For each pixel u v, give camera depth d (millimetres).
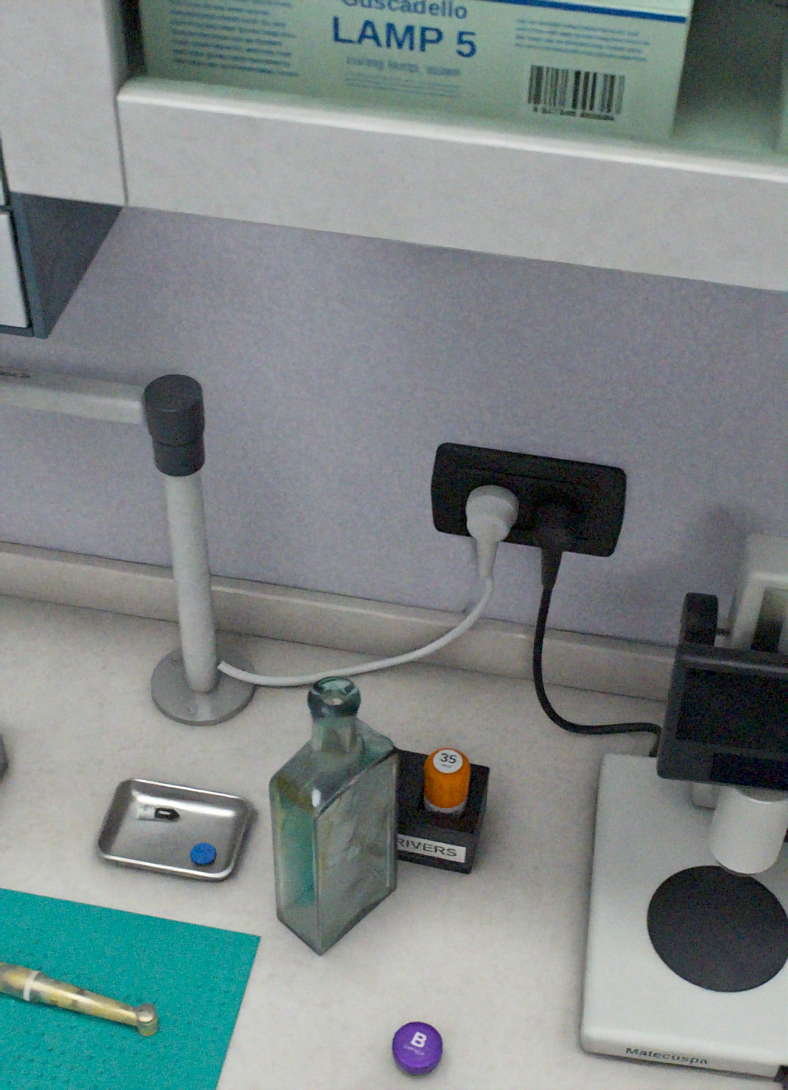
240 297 1068
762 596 979
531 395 1079
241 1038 1035
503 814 1165
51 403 1049
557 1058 1031
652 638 1220
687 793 1143
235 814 1154
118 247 1059
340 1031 1040
